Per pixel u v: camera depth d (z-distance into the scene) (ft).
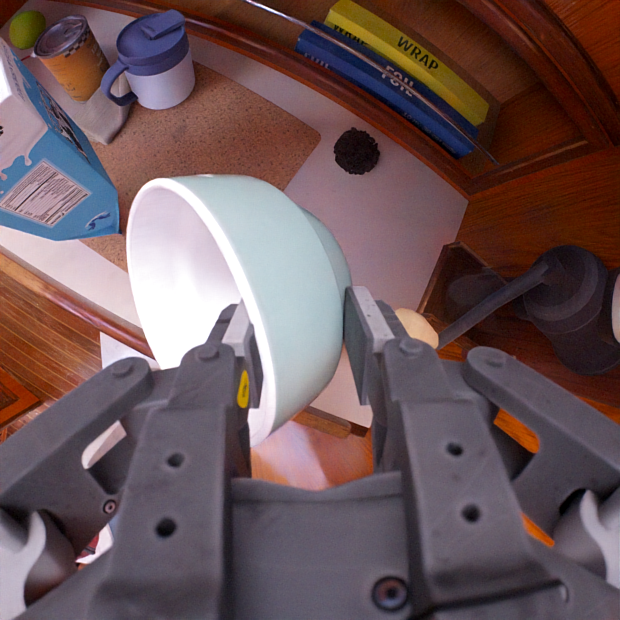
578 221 0.750
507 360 0.181
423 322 0.636
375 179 1.313
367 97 1.119
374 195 1.317
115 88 0.914
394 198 1.345
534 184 1.015
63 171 0.480
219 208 0.252
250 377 0.234
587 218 0.715
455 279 0.934
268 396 0.270
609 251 0.608
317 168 1.239
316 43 0.973
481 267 0.906
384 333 0.227
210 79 1.061
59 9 0.750
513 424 0.731
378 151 1.186
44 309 3.305
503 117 1.403
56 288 0.902
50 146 0.388
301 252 0.290
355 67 1.029
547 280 0.483
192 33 0.997
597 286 0.407
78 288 1.018
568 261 0.464
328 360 0.331
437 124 1.158
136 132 1.007
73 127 0.547
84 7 0.801
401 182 1.349
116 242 1.038
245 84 1.117
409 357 0.191
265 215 0.279
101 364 3.608
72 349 3.471
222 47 1.063
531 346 0.751
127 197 1.032
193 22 0.883
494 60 1.187
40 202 0.497
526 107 1.200
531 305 0.536
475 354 0.190
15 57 0.265
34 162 0.386
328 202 1.264
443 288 0.923
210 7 0.973
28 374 3.268
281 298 0.261
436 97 1.139
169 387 0.188
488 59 1.205
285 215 0.298
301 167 1.221
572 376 0.583
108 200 0.738
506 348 0.842
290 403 0.301
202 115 1.075
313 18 1.114
